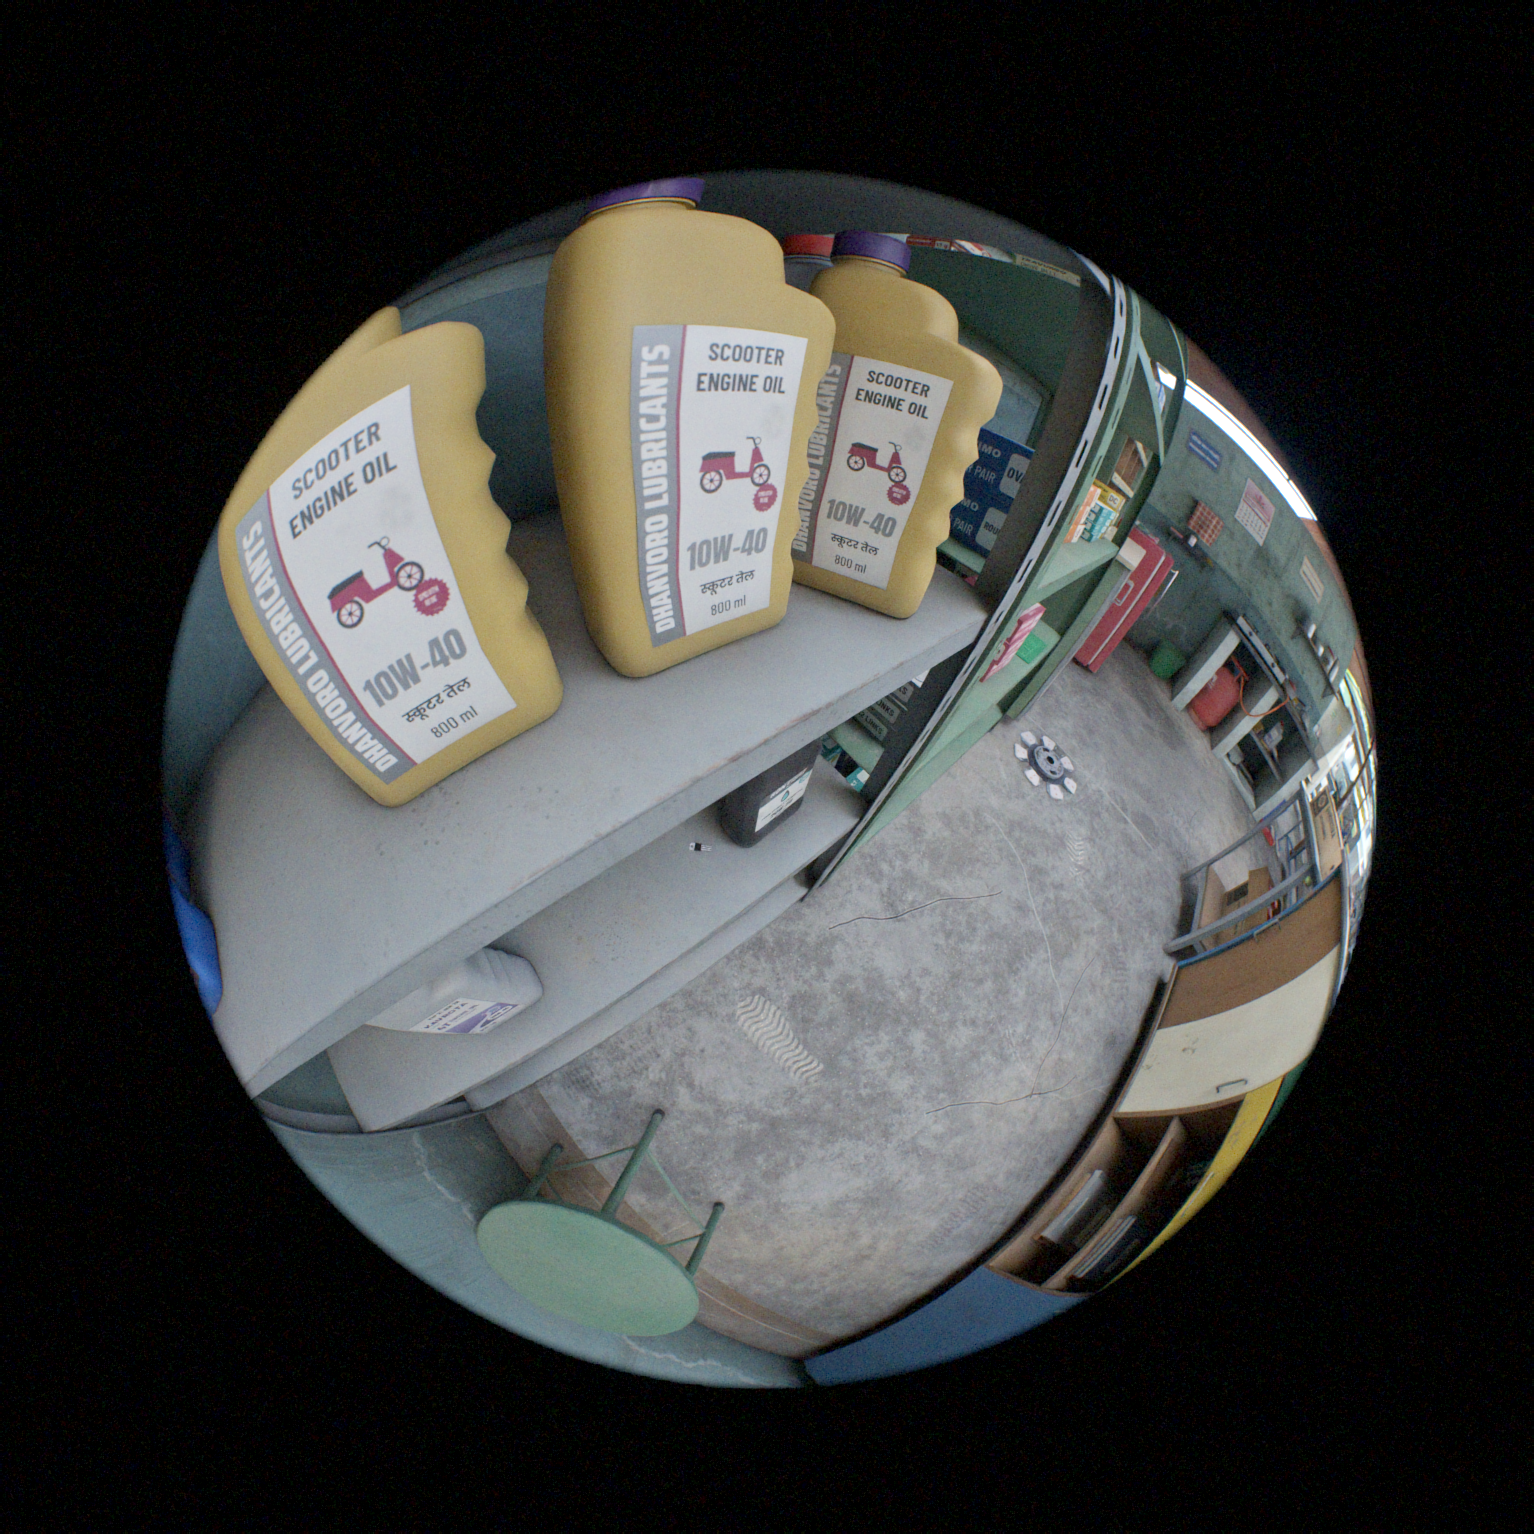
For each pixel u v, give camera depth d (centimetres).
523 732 15.2
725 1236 46.6
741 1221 49.5
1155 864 108.2
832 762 94.0
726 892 46.3
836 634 21.0
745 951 84.7
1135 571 118.8
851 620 22.0
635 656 16.0
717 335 6.9
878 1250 44.1
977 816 111.4
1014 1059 72.6
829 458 16.2
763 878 47.8
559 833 13.1
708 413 9.3
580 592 15.6
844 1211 51.8
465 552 8.3
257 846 9.0
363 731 9.0
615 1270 18.0
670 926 43.3
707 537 13.4
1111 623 143.5
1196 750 157.4
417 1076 26.8
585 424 7.9
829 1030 76.4
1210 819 127.0
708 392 8.7
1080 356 9.0
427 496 6.2
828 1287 36.8
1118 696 165.6
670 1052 70.6
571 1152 53.8
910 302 7.8
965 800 114.2
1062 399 12.8
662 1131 60.5
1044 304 10.1
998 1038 75.9
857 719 63.4
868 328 9.8
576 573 14.7
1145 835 115.3
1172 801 128.5
